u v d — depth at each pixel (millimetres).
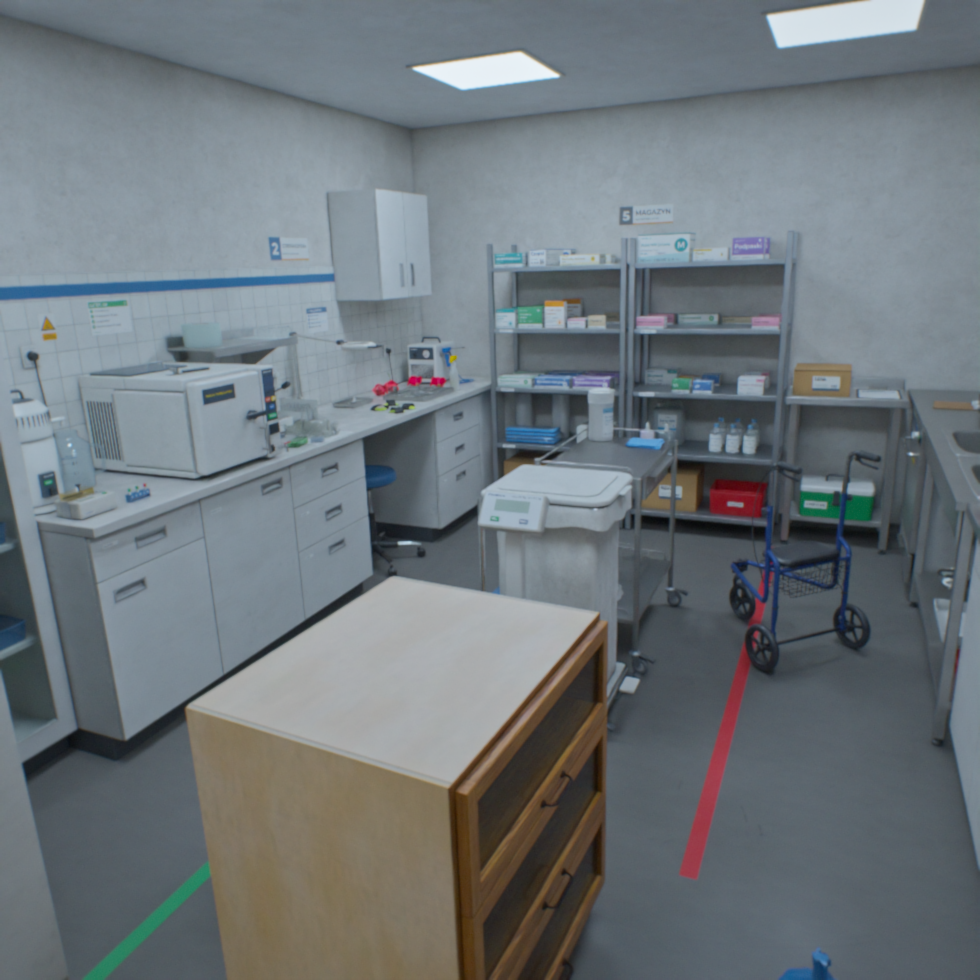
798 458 4984
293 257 4418
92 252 3249
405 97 4442
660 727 2944
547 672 1609
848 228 4539
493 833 1478
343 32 3185
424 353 5366
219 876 1621
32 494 2790
